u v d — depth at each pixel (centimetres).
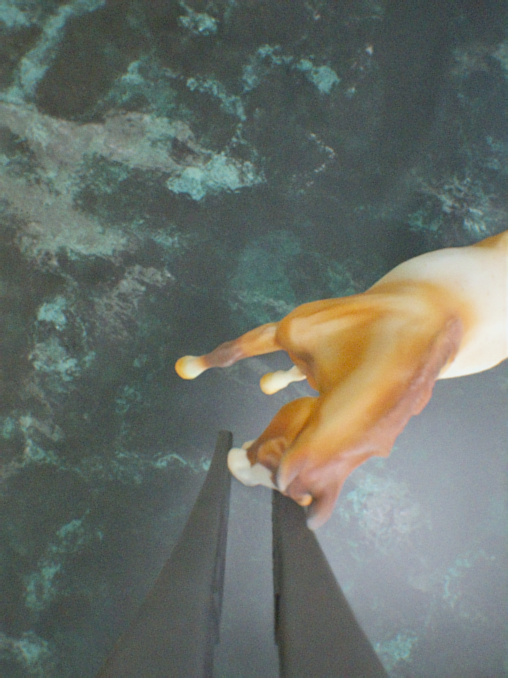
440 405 35.0
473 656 32.7
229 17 39.3
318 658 11.2
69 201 37.1
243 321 35.8
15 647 32.8
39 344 35.6
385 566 33.5
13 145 37.8
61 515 34.0
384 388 14.3
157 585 12.9
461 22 39.2
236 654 32.7
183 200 37.1
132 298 36.1
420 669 32.6
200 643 11.6
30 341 35.7
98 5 39.4
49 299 36.1
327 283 36.2
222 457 17.7
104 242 36.7
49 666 32.6
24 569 33.5
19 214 37.0
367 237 36.7
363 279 36.3
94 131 37.9
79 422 34.8
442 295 19.1
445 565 33.5
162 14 39.3
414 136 37.8
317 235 36.7
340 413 13.8
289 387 35.2
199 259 36.5
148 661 11.1
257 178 37.4
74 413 34.9
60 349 35.6
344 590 33.3
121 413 34.9
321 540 33.7
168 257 36.5
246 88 38.4
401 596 33.2
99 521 33.9
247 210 37.0
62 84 38.5
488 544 33.7
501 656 32.7
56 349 35.6
